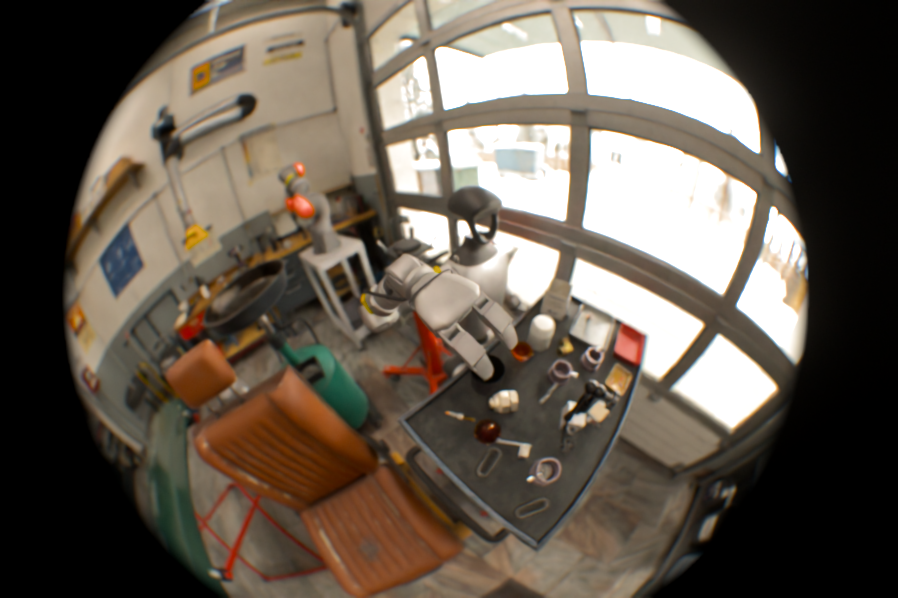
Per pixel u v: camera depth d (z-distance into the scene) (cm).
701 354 36.5
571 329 64.3
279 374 47.5
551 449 38.5
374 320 44.2
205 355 29.4
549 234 81.8
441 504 81.3
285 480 44.1
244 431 35.2
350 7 49.6
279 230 194.6
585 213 65.3
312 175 194.5
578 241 72.1
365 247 277.7
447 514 75.9
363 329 181.1
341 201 230.0
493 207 47.3
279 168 165.1
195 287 141.1
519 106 58.0
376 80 99.4
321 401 54.1
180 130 50.4
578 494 26.8
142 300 80.8
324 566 38.5
